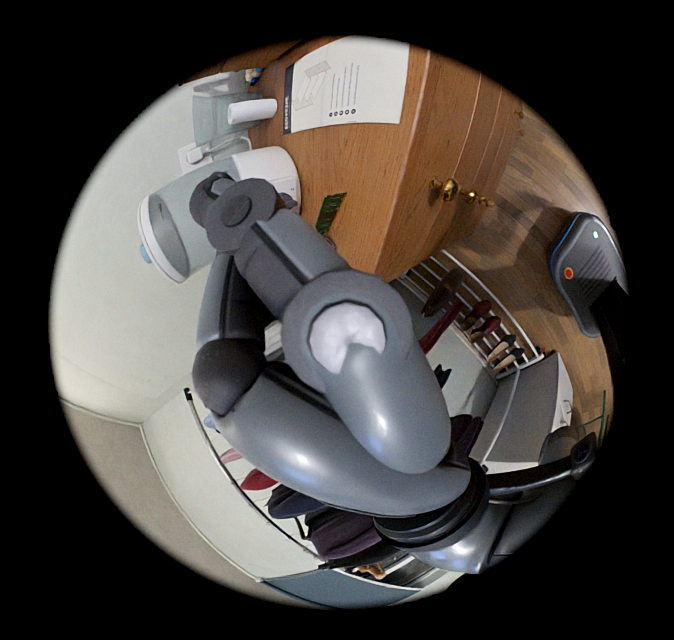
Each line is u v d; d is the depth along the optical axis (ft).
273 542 0.926
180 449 1.622
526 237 1.300
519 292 1.875
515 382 1.906
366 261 0.641
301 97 0.211
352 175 0.420
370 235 0.543
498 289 2.268
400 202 0.399
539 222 0.932
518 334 2.169
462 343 3.429
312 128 0.345
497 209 1.497
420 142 0.224
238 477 1.685
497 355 2.406
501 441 1.415
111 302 0.559
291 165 0.539
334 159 0.414
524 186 0.797
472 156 0.386
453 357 3.221
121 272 0.566
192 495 1.097
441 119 0.173
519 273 1.732
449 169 0.418
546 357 1.587
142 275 0.811
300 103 0.243
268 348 1.316
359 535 0.589
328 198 0.473
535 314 1.684
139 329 1.032
